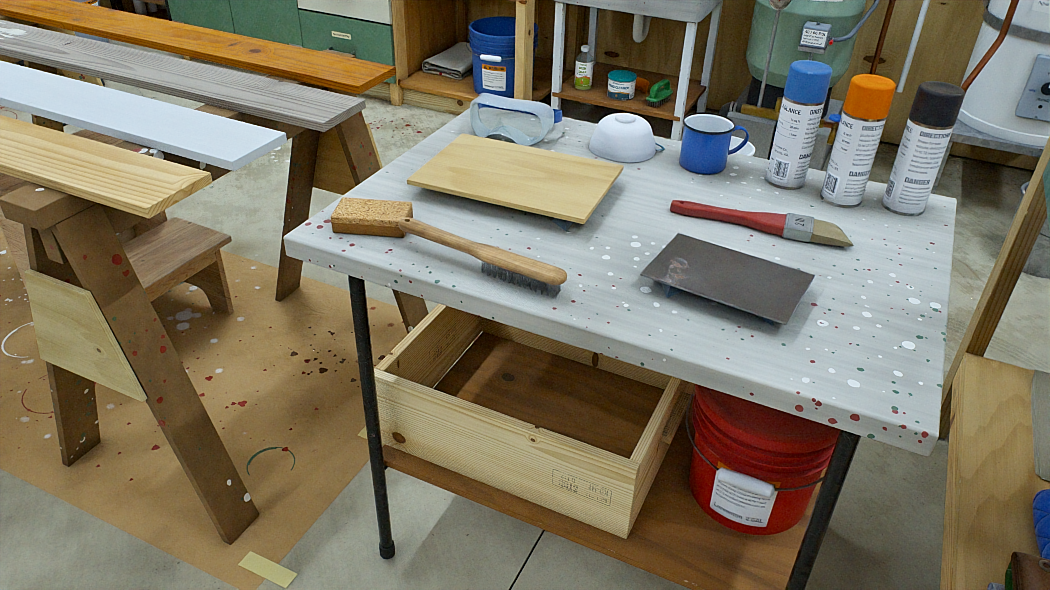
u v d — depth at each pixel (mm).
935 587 1600
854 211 1290
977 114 2745
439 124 3424
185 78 1703
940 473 1851
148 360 1465
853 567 1634
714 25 3238
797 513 1359
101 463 1813
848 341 1009
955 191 3026
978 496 1458
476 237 1195
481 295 1072
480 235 1200
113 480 1773
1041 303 2429
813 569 1628
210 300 2290
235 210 2775
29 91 1623
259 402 1989
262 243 2602
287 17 3565
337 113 1569
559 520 1383
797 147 1303
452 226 1219
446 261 1138
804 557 1120
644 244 1190
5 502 1717
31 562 1597
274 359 2126
